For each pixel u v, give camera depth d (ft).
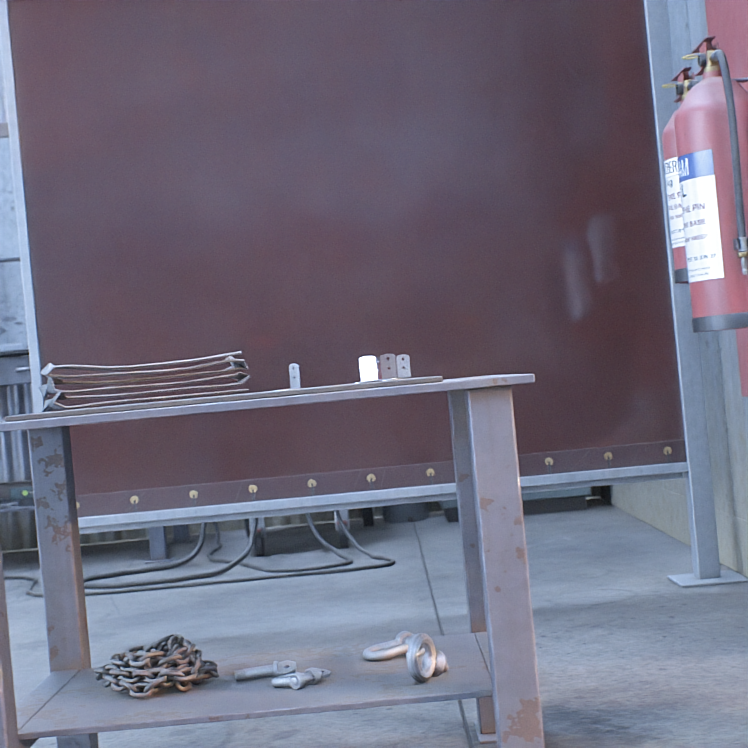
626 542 15.630
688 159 9.506
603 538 16.160
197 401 6.345
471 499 7.910
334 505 12.605
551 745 7.629
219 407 6.213
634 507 17.875
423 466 12.531
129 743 8.546
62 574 7.921
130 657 7.030
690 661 9.369
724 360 12.591
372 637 11.307
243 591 14.576
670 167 10.539
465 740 7.897
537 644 10.410
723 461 12.977
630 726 7.869
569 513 19.139
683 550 14.593
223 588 14.937
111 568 17.683
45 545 7.922
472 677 6.760
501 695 6.267
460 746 7.780
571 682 9.079
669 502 15.616
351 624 12.001
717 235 9.390
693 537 12.553
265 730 8.556
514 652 6.267
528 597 6.269
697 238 9.493
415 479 12.531
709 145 9.393
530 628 6.267
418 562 15.569
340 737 8.221
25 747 6.620
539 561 14.766
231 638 11.861
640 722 7.935
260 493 12.538
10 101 12.535
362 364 7.091
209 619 12.968
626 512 18.617
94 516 12.545
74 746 7.917
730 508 12.876
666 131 10.560
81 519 12.518
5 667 6.353
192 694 6.962
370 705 6.467
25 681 10.811
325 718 8.721
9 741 6.307
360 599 13.324
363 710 8.839
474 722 8.208
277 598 13.873
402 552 16.583
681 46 13.114
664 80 12.505
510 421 6.271
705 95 9.455
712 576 12.487
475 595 7.908
